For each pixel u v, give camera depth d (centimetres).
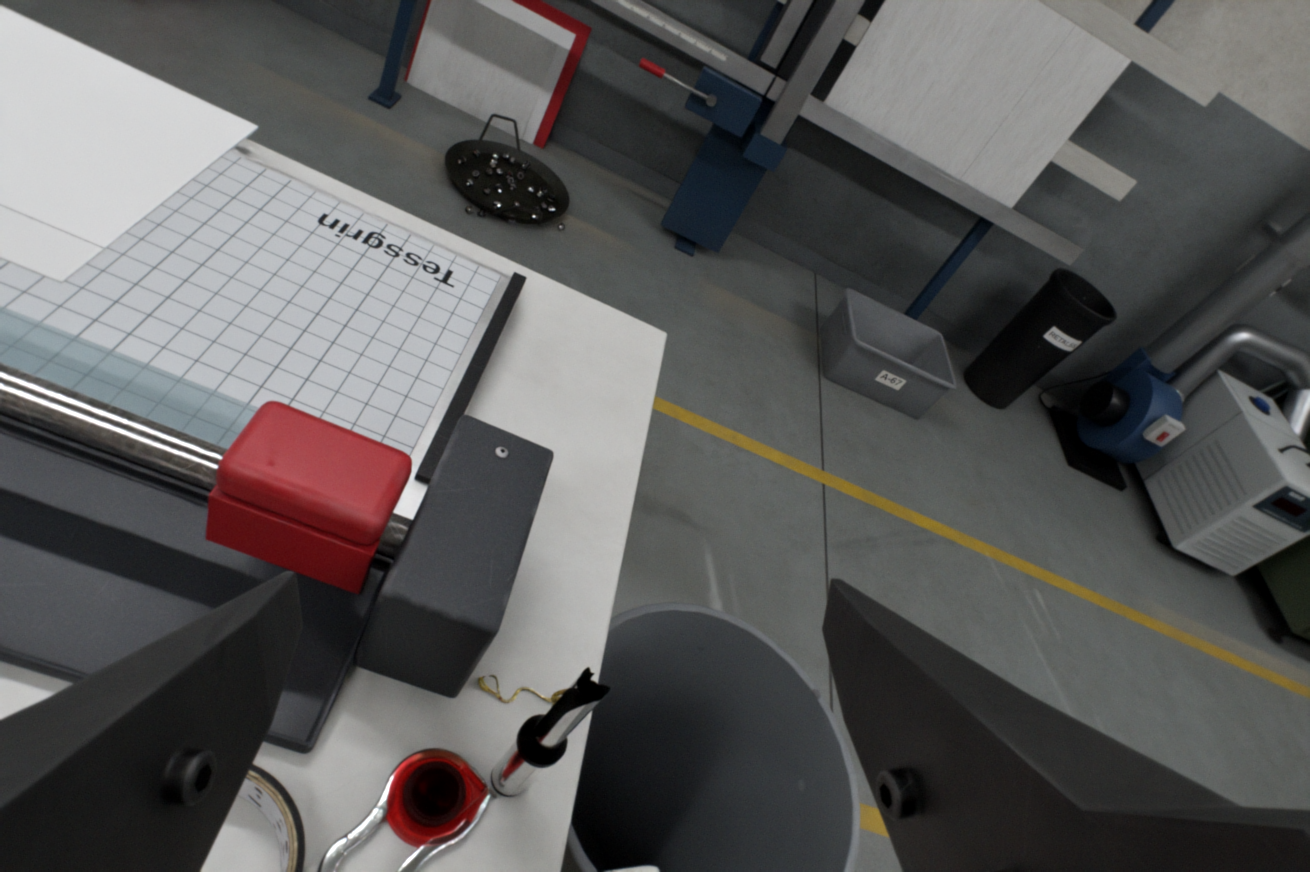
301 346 52.1
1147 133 249.8
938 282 267.9
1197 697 231.6
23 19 60.3
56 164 52.6
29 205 49.6
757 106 228.5
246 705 10.2
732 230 290.9
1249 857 5.7
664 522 183.3
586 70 258.4
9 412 36.4
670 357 224.9
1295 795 222.0
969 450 265.0
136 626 38.6
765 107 237.4
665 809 114.2
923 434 258.5
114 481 42.6
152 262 51.1
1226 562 274.5
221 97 211.8
